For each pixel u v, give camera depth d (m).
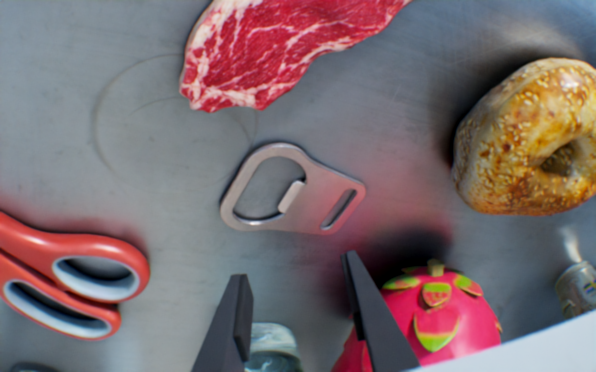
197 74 0.169
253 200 0.225
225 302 0.143
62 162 0.193
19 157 0.187
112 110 0.183
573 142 0.206
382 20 0.167
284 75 0.175
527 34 0.192
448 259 0.281
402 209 0.246
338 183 0.223
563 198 0.215
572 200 0.218
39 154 0.188
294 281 0.267
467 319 0.233
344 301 0.288
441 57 0.193
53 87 0.171
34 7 0.150
